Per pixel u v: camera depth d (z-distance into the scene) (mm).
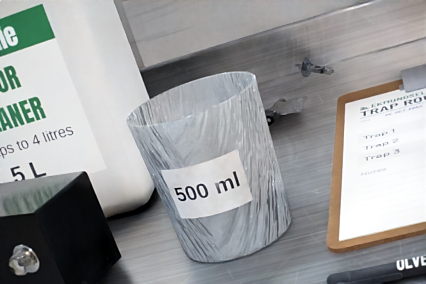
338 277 475
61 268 567
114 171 693
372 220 540
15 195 606
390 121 703
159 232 657
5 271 596
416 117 690
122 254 640
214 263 571
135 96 740
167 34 990
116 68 708
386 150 645
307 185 645
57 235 569
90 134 683
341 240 530
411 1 920
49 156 695
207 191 545
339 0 947
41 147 693
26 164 701
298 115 820
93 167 693
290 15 961
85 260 591
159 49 998
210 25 979
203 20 978
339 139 706
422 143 633
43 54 663
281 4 958
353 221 548
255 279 528
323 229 563
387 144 656
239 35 978
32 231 564
